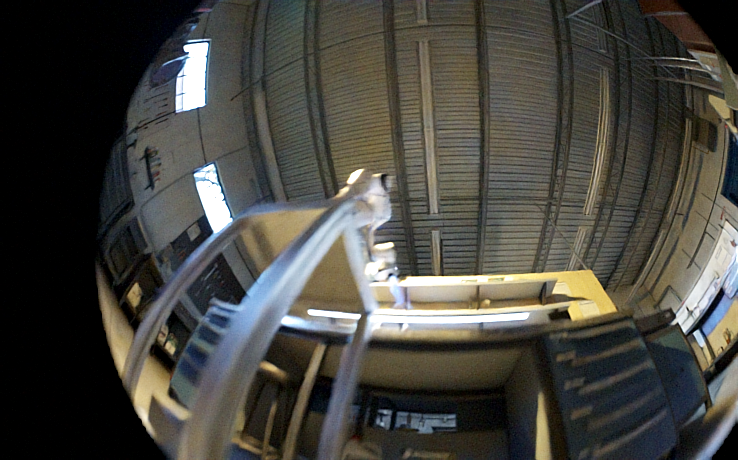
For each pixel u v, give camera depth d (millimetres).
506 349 770
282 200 2897
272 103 2611
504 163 3437
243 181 3080
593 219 3932
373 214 832
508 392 1028
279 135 3054
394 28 2060
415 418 3003
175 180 1337
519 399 829
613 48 1729
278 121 2883
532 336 784
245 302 193
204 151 1864
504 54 2301
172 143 1041
